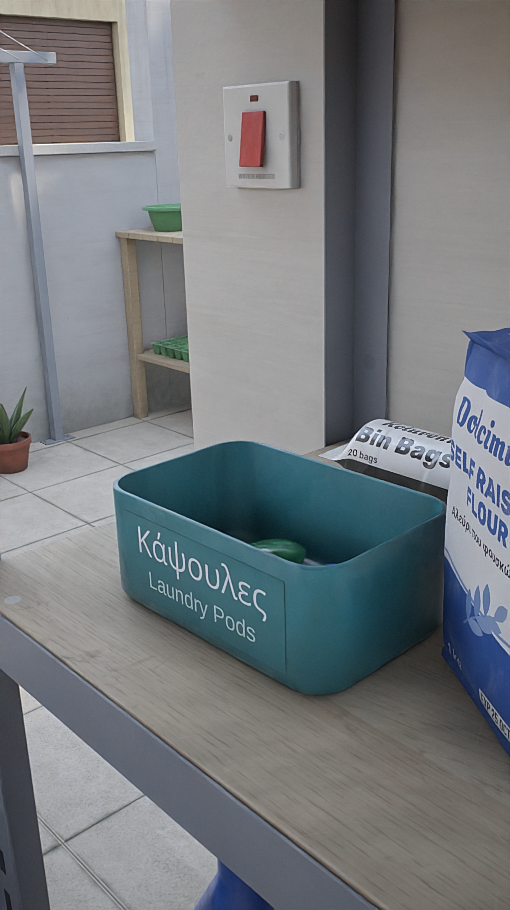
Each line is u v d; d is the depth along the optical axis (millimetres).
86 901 1483
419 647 458
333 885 321
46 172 3518
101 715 435
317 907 332
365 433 640
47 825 1651
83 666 451
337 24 659
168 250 3999
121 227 3807
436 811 347
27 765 628
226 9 780
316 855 329
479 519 370
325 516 529
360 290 736
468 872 318
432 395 714
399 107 670
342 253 720
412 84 656
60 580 540
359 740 389
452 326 683
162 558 473
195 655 457
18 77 3289
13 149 3385
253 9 756
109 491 3221
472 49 613
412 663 444
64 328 3738
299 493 540
